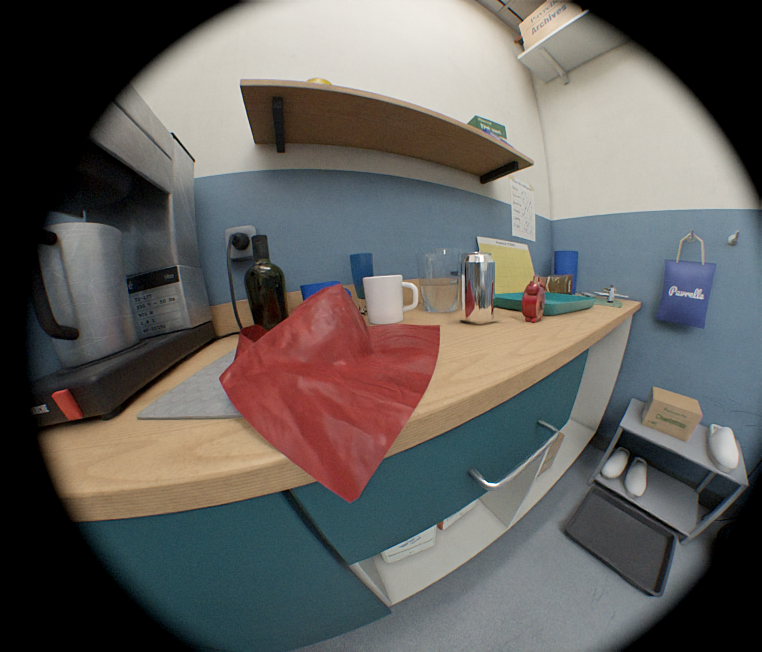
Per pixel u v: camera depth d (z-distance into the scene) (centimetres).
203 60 17.4
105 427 8.6
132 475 6.0
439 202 62.0
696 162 27.2
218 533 9.0
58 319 7.5
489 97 57.3
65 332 7.6
